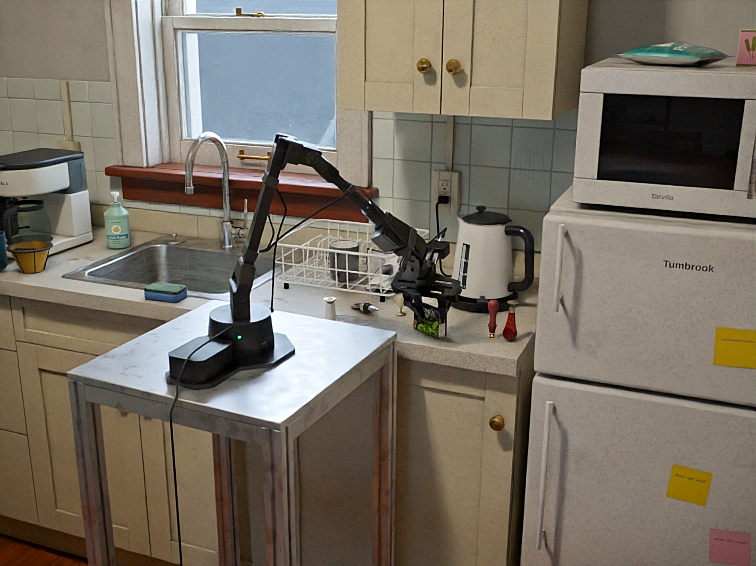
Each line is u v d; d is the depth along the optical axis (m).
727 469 1.696
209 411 1.549
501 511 2.003
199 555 2.402
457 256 2.151
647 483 1.767
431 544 2.111
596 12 2.164
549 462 1.836
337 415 2.109
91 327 2.327
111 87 2.734
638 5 2.123
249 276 1.706
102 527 1.781
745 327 1.609
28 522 2.632
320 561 2.256
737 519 1.717
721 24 2.067
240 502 2.302
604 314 1.702
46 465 2.531
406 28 1.983
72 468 2.506
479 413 1.963
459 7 1.917
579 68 2.156
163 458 2.351
